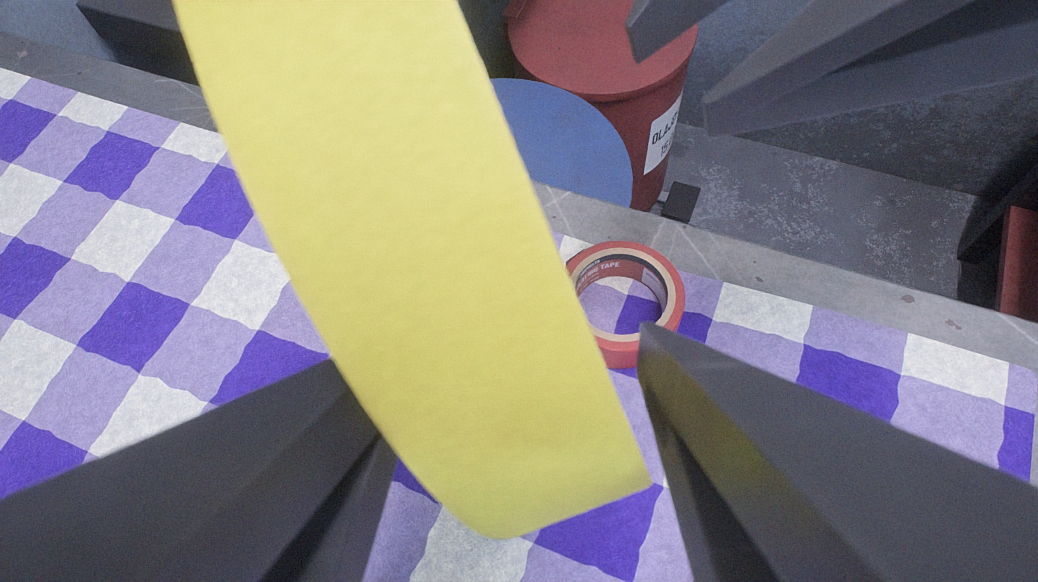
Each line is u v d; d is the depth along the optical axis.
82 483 0.053
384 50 0.057
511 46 1.048
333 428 0.070
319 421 0.067
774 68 0.098
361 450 0.079
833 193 1.376
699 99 1.416
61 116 0.364
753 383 0.071
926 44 0.102
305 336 0.287
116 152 0.348
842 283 0.283
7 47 0.400
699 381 0.073
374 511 0.085
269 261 0.308
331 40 0.057
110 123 0.358
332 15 0.057
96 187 0.338
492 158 0.057
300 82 0.057
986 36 0.102
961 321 0.271
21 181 0.344
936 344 0.264
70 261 0.317
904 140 1.301
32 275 0.314
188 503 0.050
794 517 0.051
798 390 0.069
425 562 0.240
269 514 0.057
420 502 0.249
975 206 1.336
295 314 0.293
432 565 0.240
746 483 0.060
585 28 1.055
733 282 0.288
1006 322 0.269
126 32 0.469
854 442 0.057
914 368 0.260
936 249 1.297
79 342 0.293
